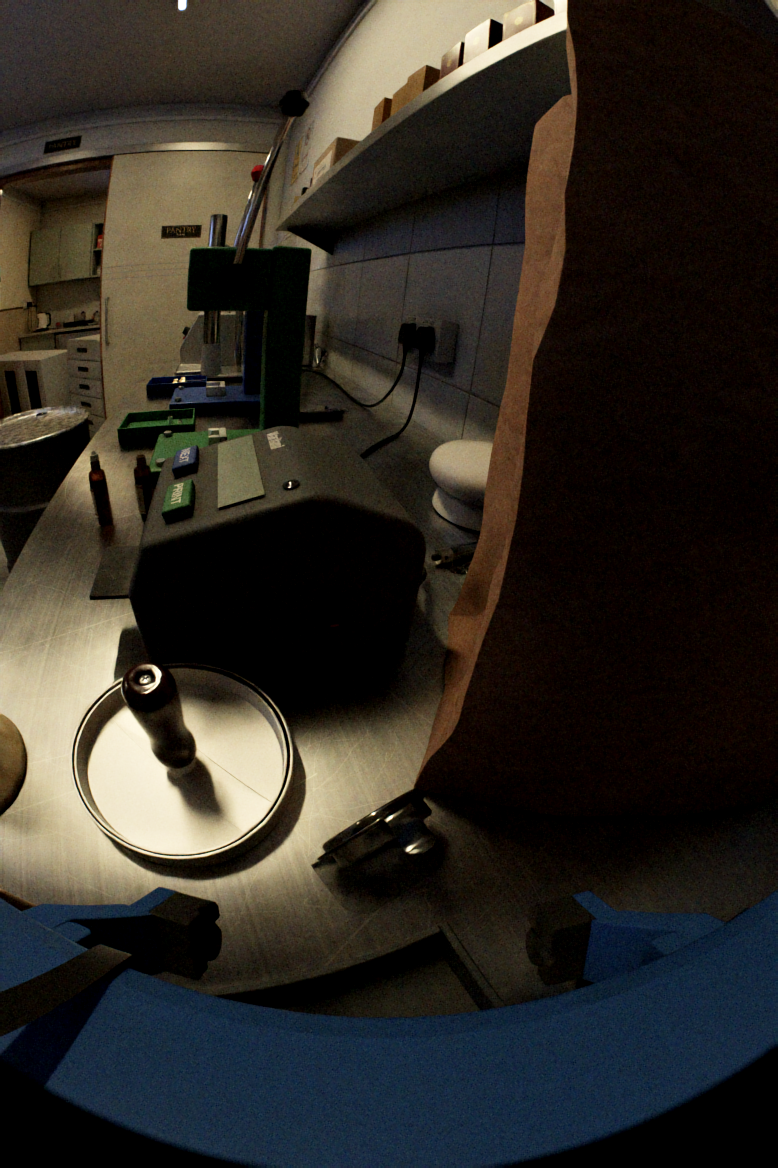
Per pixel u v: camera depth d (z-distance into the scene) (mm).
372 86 859
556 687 126
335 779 194
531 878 142
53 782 147
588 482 105
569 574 115
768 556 99
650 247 74
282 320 487
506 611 125
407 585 261
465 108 310
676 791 148
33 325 3540
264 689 244
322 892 135
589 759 148
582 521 107
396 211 832
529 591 120
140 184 1804
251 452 268
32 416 1248
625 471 100
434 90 295
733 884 104
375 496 252
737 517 99
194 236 2118
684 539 104
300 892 133
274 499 212
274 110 1885
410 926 122
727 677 117
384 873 147
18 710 176
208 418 731
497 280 563
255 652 245
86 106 1308
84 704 199
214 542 202
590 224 77
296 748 209
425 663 281
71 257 3278
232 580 216
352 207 863
